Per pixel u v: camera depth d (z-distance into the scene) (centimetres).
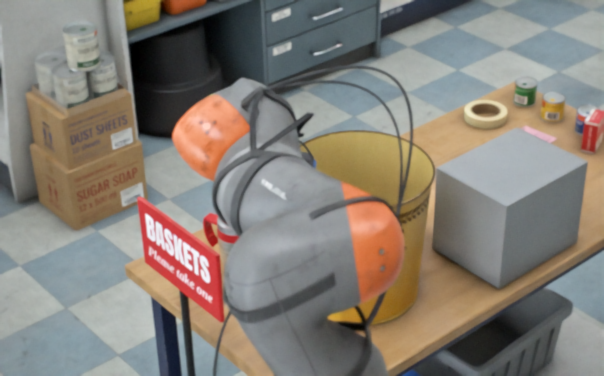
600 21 542.8
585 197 282.0
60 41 408.2
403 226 230.8
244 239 140.0
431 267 260.0
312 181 149.7
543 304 319.2
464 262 258.1
